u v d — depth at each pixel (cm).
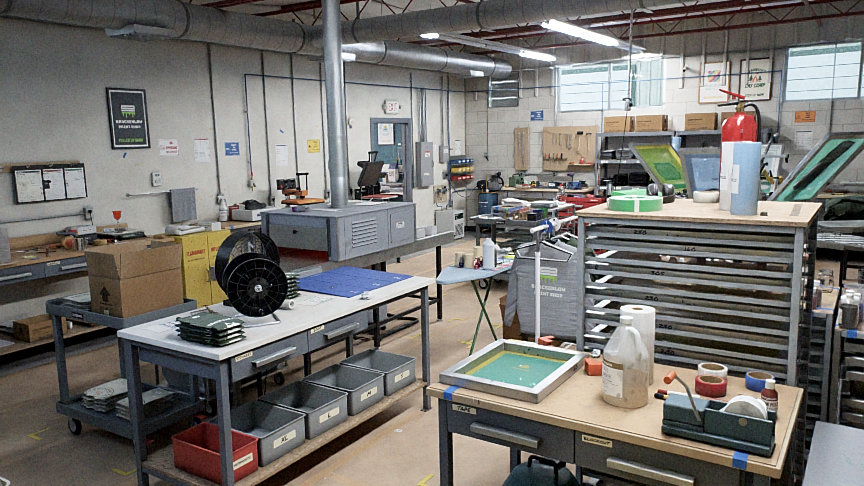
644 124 1041.6
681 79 1040.6
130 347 341.7
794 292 248.8
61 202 643.6
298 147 899.7
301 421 363.4
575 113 1141.4
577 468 307.0
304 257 557.8
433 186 1183.4
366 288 418.8
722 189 282.3
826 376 350.0
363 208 574.3
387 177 1354.0
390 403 418.8
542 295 457.1
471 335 622.0
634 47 1034.2
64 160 643.5
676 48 1040.8
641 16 792.9
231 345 311.8
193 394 423.7
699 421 205.6
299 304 384.7
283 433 352.3
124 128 690.7
